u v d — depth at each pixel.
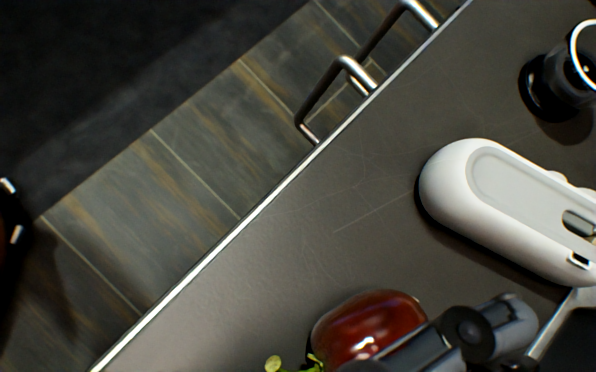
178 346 0.175
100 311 0.986
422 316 0.172
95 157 1.055
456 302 0.211
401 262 0.208
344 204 0.207
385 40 1.356
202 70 1.175
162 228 1.060
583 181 0.248
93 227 1.021
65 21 1.109
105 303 0.992
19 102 1.037
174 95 1.140
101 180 1.049
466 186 0.188
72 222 1.012
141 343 0.172
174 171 1.098
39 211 0.999
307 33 1.289
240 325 0.183
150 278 1.028
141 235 1.044
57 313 0.964
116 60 1.120
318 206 0.203
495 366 0.122
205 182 1.112
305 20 1.297
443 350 0.107
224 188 1.121
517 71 0.253
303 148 1.204
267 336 0.184
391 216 0.212
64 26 1.106
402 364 0.105
